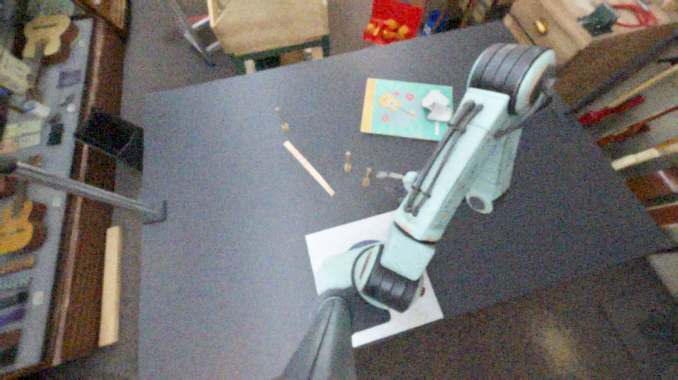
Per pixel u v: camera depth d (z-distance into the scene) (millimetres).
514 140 312
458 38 943
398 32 2049
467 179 277
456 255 650
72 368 1304
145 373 559
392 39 2129
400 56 910
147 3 2364
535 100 244
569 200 704
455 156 266
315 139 781
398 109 813
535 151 763
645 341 1330
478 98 256
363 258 399
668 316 1373
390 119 798
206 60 2097
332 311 292
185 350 574
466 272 634
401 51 919
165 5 1813
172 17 1887
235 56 1124
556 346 1331
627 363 1304
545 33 1110
